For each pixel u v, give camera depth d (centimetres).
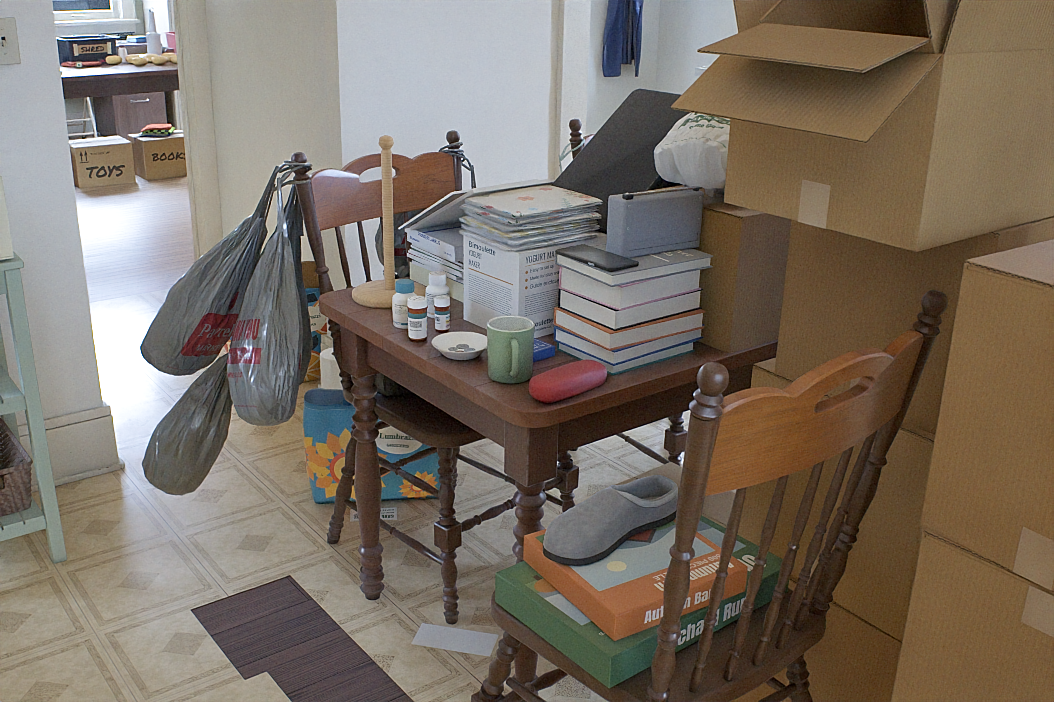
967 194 136.1
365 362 222.0
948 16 123.9
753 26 149.2
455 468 292.1
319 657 225.5
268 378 218.4
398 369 211.2
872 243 159.3
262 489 294.8
